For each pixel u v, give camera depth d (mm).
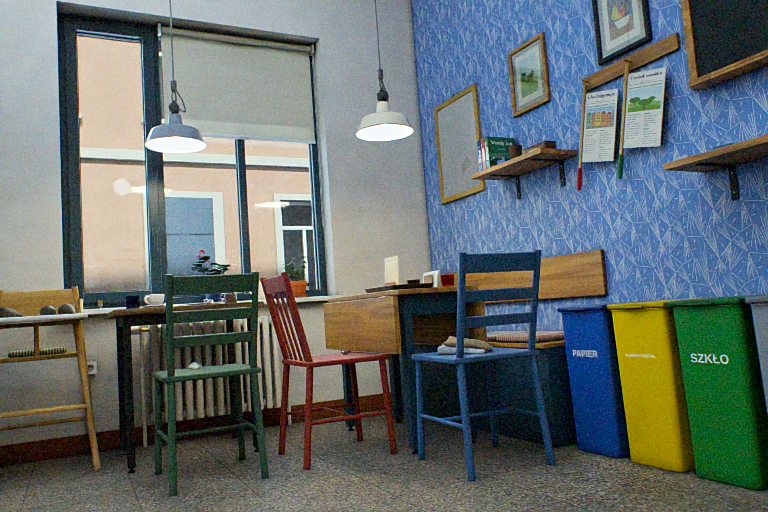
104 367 3457
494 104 3760
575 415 2698
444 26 4236
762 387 2033
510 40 3611
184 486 2544
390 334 2831
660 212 2720
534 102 3423
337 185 4211
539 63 3379
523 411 2632
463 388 2394
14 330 3285
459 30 4076
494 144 3501
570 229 3213
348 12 4395
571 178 3198
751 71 2344
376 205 4327
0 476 2965
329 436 3377
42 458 3276
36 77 3463
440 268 4355
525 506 2000
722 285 2469
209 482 2580
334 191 4196
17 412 2813
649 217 2773
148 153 3804
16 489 2691
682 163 2346
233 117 4069
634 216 2846
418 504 2097
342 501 2190
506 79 3652
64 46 3679
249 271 4025
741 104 2382
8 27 3428
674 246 2661
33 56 3468
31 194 3390
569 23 3185
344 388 3518
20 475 2957
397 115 3278
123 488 2581
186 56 3981
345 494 2273
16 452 3227
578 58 3134
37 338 2955
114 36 3822
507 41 3635
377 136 3521
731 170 2421
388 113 3263
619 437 2510
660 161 2714
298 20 4216
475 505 2045
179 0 3868
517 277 3565
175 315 2484
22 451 3239
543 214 3394
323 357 2993
